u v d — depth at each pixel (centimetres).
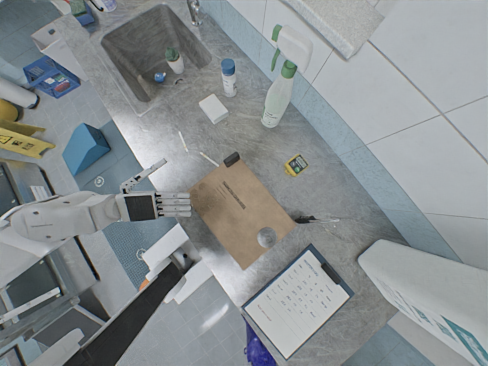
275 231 35.9
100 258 121.2
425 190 24.9
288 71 22.6
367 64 21.0
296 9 22.5
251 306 33.5
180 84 42.1
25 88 138.3
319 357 32.2
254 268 35.2
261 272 35.0
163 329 113.3
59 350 22.5
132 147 39.7
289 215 36.9
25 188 110.2
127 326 34.2
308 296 33.7
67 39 45.4
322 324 32.9
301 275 34.4
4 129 105.7
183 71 61.8
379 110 23.6
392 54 18.1
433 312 20.1
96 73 43.3
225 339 112.1
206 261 35.5
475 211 20.4
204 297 116.7
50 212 18.4
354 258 35.3
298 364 32.0
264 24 31.5
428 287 21.0
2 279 18.6
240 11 34.5
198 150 39.4
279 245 35.9
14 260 19.0
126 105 41.5
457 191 20.9
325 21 20.6
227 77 34.0
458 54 13.9
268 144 39.5
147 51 56.8
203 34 44.7
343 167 38.5
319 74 28.6
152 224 124.6
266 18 30.0
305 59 19.7
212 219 36.4
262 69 42.4
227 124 40.4
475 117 15.4
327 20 20.5
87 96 143.5
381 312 33.4
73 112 141.0
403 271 25.1
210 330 113.1
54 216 18.7
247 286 34.6
